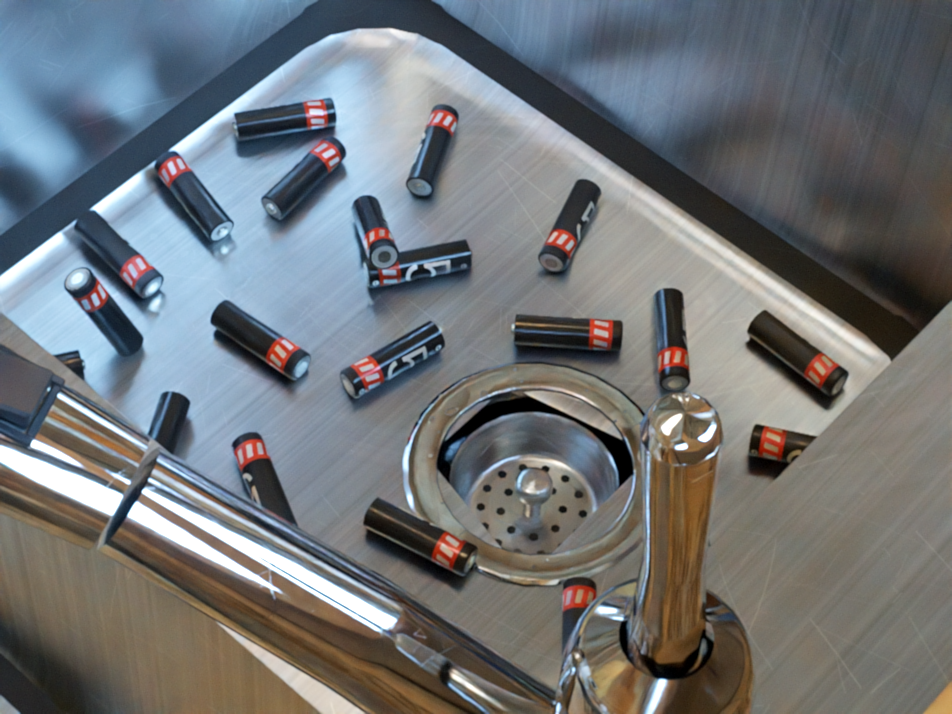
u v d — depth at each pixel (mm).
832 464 702
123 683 769
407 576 893
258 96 1041
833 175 935
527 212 1009
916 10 844
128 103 995
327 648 518
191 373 950
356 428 935
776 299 979
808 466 701
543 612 884
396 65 1061
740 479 925
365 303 975
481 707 531
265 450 913
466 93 1049
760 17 909
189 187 991
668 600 459
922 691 654
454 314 973
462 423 941
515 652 873
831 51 891
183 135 1021
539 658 872
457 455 942
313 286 980
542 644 876
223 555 509
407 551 900
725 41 933
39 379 490
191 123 1023
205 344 959
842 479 698
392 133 1035
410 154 1028
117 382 946
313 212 1005
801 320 972
